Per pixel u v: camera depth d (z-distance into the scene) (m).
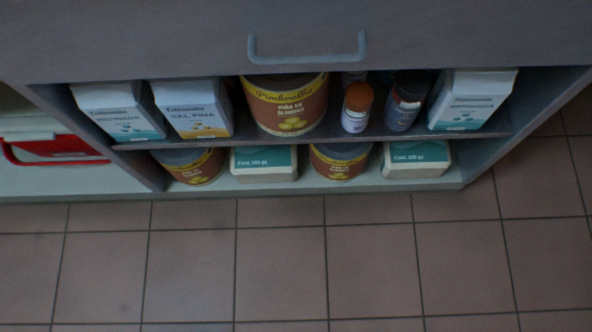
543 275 1.103
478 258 1.123
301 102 0.680
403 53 0.488
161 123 0.774
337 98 0.826
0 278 1.133
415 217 1.166
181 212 1.186
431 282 1.106
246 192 1.126
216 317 1.089
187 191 1.104
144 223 1.178
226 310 1.094
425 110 0.813
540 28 0.446
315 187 1.100
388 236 1.150
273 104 0.677
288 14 0.418
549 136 1.238
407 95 0.665
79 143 1.015
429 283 1.105
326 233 1.157
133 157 0.915
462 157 1.079
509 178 1.197
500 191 1.185
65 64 0.487
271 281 1.117
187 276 1.126
